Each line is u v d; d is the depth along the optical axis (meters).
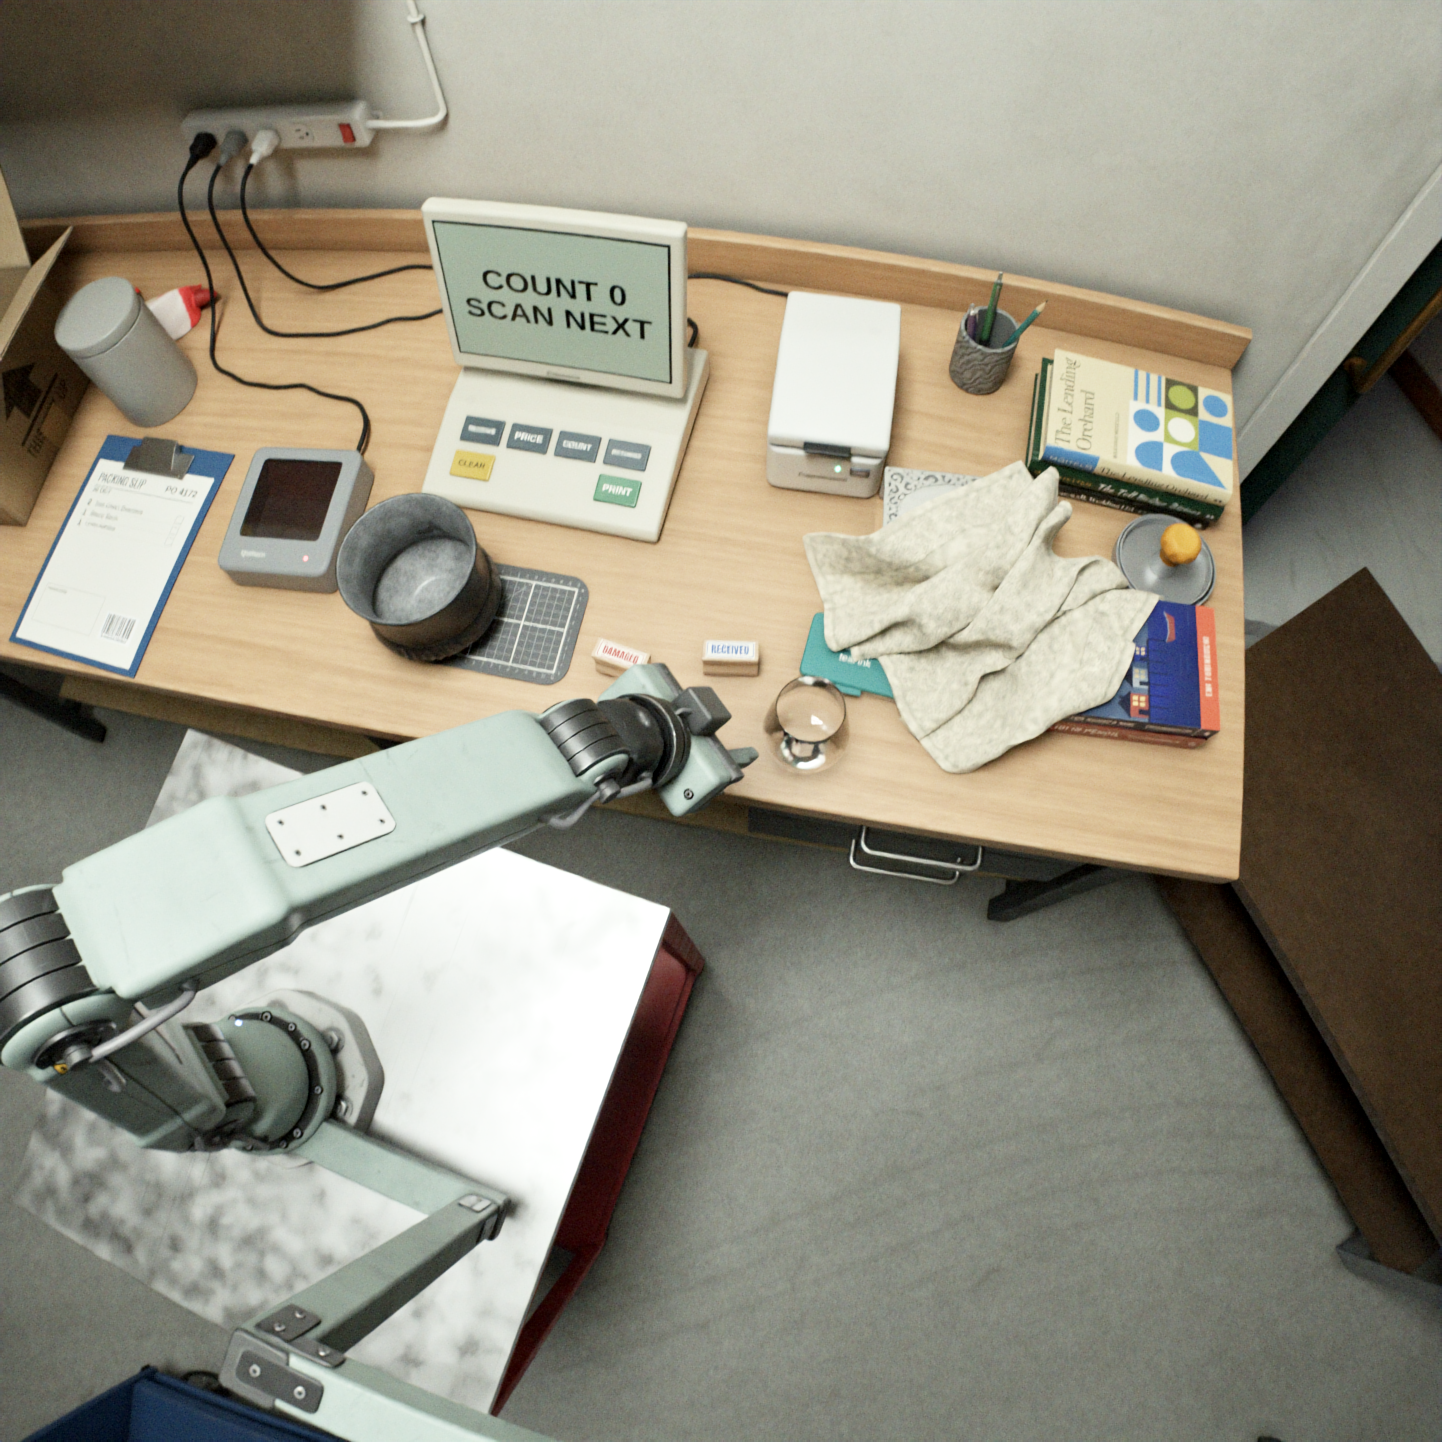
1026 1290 1.602
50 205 1.229
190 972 0.408
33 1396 1.555
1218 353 1.117
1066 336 1.158
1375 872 1.380
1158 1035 1.736
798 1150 1.703
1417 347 2.069
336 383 1.172
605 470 1.074
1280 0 0.688
